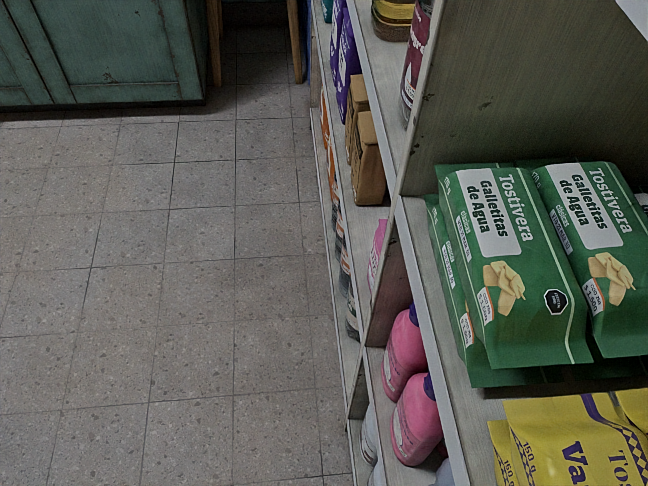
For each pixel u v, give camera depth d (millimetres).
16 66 1561
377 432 718
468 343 379
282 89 1911
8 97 1648
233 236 1502
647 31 157
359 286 859
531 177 409
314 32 1480
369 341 779
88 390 1219
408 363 628
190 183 1618
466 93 405
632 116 444
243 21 2130
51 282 1389
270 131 1774
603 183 404
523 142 457
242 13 2101
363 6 705
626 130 458
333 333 1331
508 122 436
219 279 1414
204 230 1511
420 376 592
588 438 288
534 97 416
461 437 368
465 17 351
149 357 1273
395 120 568
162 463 1130
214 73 1861
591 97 422
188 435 1167
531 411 323
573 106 428
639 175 513
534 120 437
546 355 346
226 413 1199
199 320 1338
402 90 534
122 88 1663
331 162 1371
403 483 681
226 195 1595
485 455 361
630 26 370
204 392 1227
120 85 1653
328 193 1482
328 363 1282
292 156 1706
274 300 1382
